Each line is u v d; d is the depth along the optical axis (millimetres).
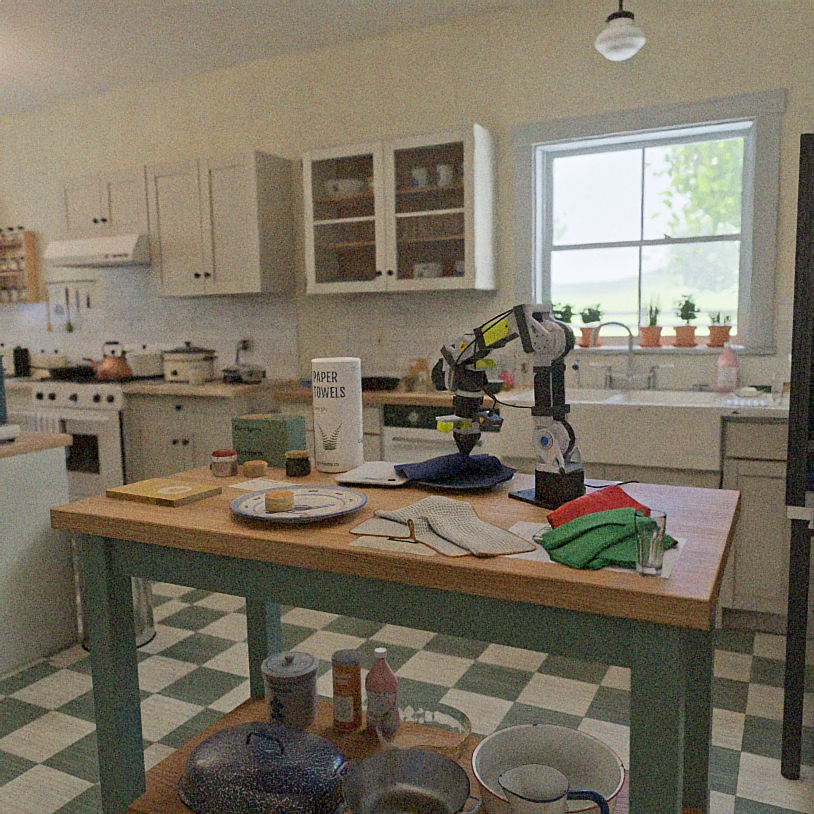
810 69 3199
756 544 2963
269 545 1355
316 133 4303
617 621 1143
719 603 3049
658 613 1059
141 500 1639
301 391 3860
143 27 3859
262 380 4515
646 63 3483
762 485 2928
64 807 2045
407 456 3614
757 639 2976
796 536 2011
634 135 3544
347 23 3867
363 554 1268
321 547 1305
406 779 1668
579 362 3679
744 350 3388
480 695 2591
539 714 2460
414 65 3989
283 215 4357
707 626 1032
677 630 1090
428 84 3967
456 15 3795
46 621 2970
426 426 3545
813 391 2734
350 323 4345
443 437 3517
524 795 1410
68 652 2999
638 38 3051
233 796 1618
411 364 3857
